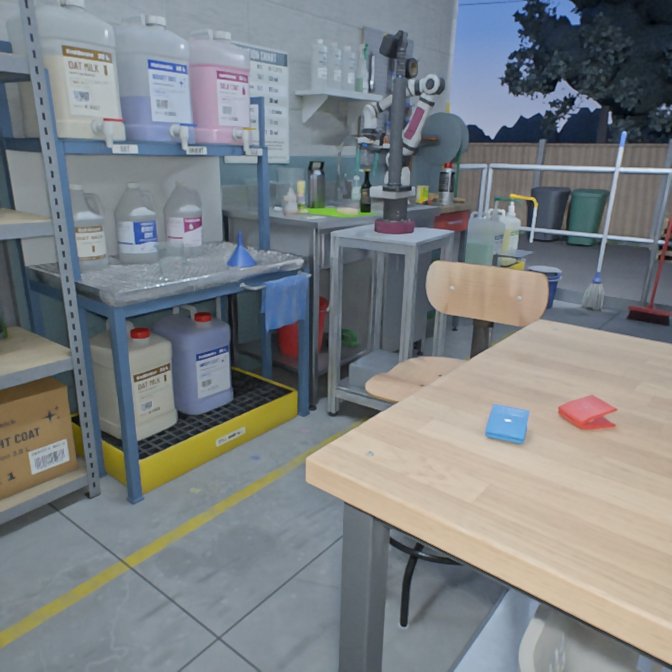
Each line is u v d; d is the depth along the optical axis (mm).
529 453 617
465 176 13094
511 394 766
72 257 1817
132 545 1735
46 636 1420
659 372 858
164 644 1400
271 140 2848
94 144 1795
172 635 1425
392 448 619
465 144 3735
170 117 2007
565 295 4670
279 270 2235
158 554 1699
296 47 2859
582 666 951
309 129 3057
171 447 2038
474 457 606
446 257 2450
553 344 971
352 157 3400
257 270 2140
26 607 1505
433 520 509
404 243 2157
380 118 3492
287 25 2783
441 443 633
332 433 2434
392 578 1626
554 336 1013
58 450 1880
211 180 2560
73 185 1921
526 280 1501
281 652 1384
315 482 597
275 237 2554
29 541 1747
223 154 2193
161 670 1333
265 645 1402
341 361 2748
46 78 1655
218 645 1399
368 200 2670
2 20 1854
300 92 2890
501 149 12443
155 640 1411
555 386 796
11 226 1569
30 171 1962
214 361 2290
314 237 2375
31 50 1517
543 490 551
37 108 1556
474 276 1579
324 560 1688
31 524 1823
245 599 1539
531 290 1499
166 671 1331
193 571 1635
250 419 2327
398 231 2300
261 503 1947
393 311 2982
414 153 3913
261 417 2379
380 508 547
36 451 1824
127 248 2105
